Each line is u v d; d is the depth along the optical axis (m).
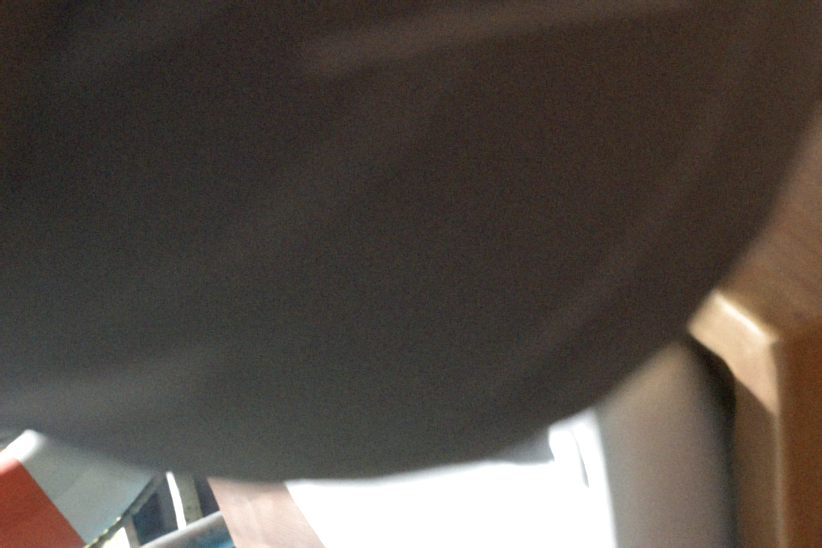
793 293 0.157
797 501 0.161
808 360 0.154
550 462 0.251
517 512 0.250
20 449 1.788
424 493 0.260
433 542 0.254
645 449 0.159
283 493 0.535
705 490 0.167
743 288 0.157
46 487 1.768
